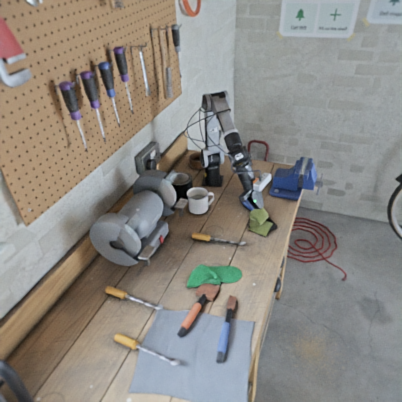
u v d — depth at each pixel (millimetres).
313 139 2644
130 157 1476
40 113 974
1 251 935
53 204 1081
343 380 1879
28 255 1064
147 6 1354
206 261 1299
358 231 2750
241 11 2337
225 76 2404
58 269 1155
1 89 860
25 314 1065
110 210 1385
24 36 893
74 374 991
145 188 1392
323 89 2428
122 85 1292
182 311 1129
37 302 1100
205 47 1995
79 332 1090
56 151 1051
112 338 1069
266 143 2697
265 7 2278
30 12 899
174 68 1642
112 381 976
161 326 1093
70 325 1110
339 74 2346
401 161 2527
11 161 918
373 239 2678
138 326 1097
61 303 1175
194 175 1752
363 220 2848
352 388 1849
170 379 969
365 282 2367
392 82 2276
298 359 1966
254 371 1586
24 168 958
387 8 2086
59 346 1057
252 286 1204
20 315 1048
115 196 1425
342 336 2068
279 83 2502
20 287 1062
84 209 1260
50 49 970
